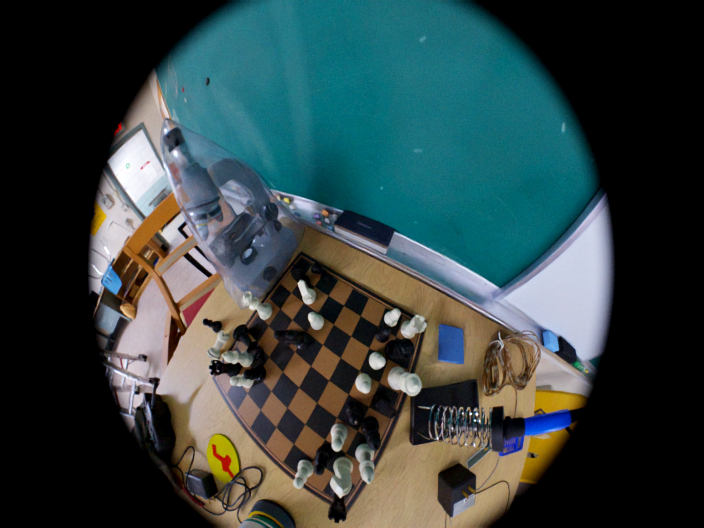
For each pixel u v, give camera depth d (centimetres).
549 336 11.3
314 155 23.2
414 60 6.9
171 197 22.3
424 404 14.5
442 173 14.8
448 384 16.4
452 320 22.4
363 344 20.8
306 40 7.6
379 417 14.9
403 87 9.8
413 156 15.4
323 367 18.8
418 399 15.0
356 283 26.8
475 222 16.0
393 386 16.5
